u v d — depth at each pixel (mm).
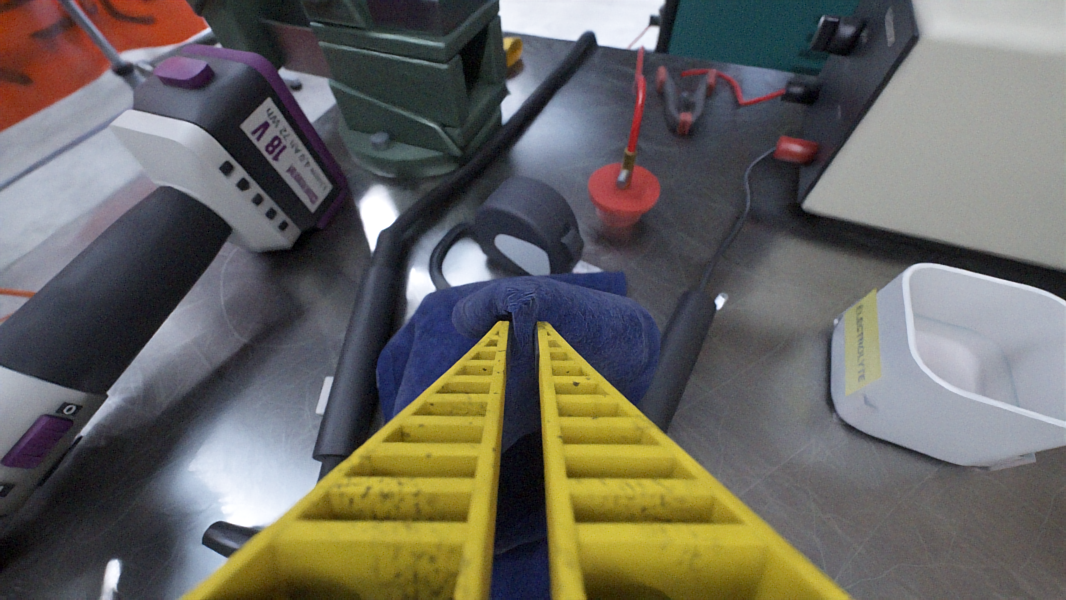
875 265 303
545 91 442
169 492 234
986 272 295
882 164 267
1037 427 174
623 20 2555
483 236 295
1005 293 212
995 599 190
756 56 707
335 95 366
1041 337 211
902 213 287
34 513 231
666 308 289
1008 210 259
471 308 173
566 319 155
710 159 380
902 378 195
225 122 247
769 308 285
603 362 173
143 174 1869
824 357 263
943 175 258
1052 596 190
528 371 143
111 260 232
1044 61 201
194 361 282
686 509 69
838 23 305
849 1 605
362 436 231
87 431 257
